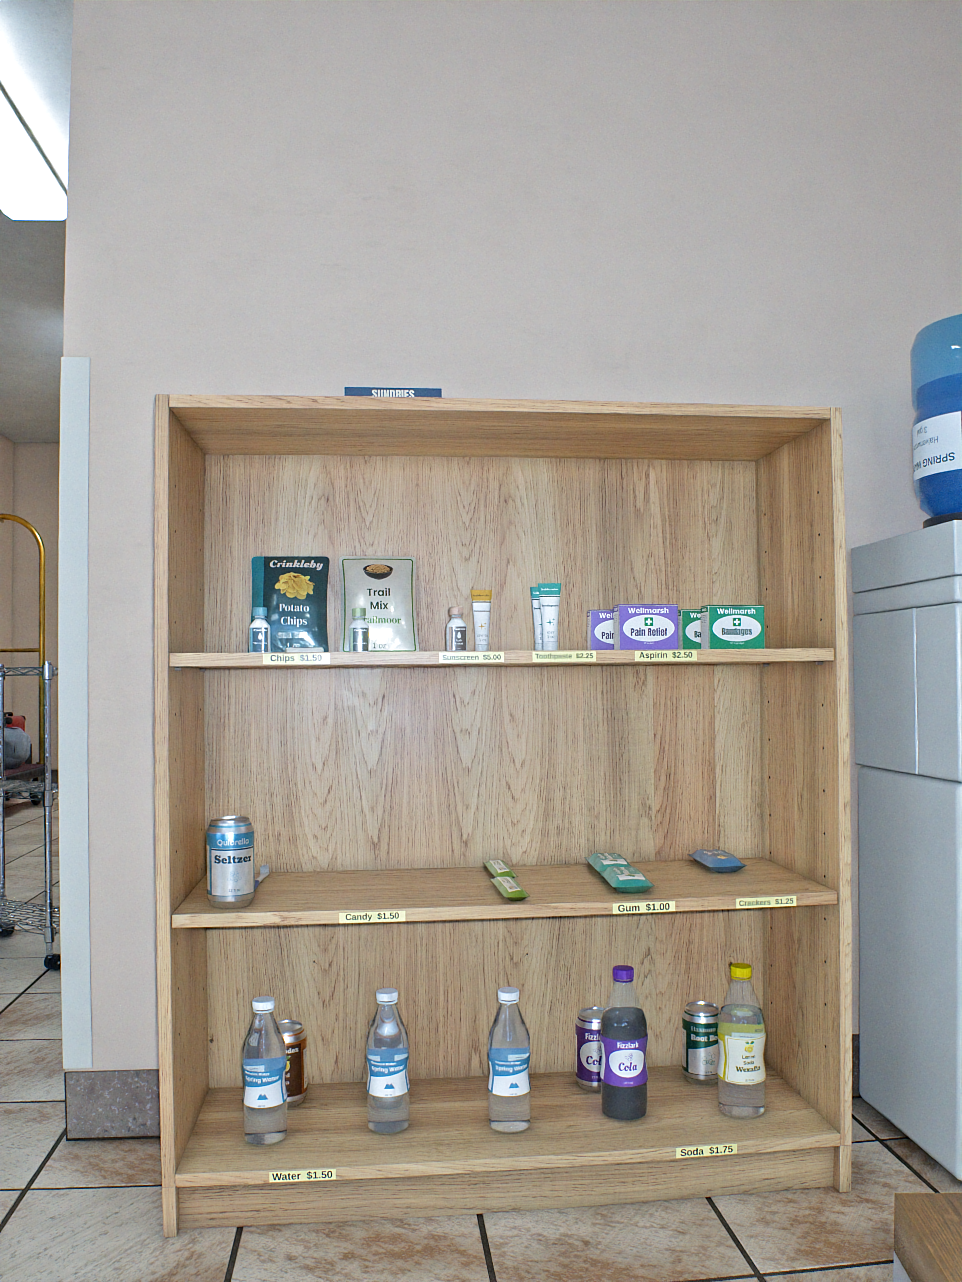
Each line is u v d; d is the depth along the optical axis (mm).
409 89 1760
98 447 1687
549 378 1771
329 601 1701
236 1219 1383
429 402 1423
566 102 1789
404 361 1745
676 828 1752
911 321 1846
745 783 1767
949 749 1478
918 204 1855
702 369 1801
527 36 1785
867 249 1841
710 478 1776
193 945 1542
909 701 1592
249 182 1726
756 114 1826
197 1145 1445
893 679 1642
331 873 1664
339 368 1733
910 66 1862
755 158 1823
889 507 1831
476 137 1770
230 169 1723
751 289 1815
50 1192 1472
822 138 1839
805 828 1586
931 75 1866
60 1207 1429
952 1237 548
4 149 3116
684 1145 1434
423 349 1749
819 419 1489
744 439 1617
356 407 1412
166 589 1378
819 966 1534
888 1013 1653
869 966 1721
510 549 1735
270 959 1674
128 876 1673
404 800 1704
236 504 1689
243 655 1393
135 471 1692
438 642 1718
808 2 1844
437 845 1708
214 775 1673
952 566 1467
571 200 1785
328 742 1694
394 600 1659
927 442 1619
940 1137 1490
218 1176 1363
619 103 1799
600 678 1745
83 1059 1653
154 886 1677
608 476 1757
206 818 1670
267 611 1633
